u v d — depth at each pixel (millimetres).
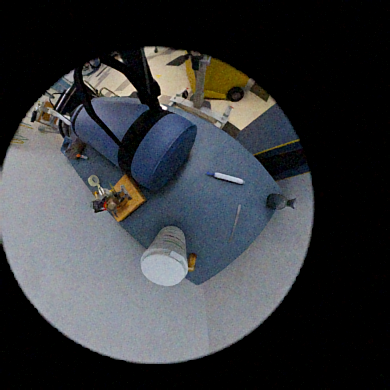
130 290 211
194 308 235
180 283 342
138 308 170
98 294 149
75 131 251
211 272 291
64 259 158
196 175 274
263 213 207
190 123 135
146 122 138
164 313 184
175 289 298
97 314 104
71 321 58
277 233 191
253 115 424
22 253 72
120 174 356
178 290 299
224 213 259
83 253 216
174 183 298
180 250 183
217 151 240
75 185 433
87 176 426
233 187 240
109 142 179
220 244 272
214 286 322
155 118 133
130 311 152
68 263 159
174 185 299
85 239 259
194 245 302
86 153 417
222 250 271
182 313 201
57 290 90
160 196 318
